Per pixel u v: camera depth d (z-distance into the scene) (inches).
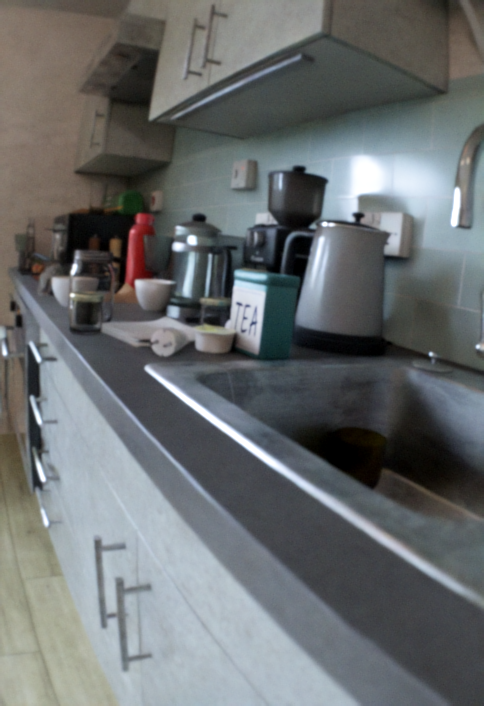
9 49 77.09
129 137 72.34
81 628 46.15
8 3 71.91
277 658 11.58
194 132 69.42
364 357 30.23
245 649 13.08
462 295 31.83
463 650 6.30
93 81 60.29
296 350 31.02
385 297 38.30
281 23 28.23
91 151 76.92
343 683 7.00
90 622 36.03
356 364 28.24
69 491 37.48
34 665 38.73
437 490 26.34
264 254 38.14
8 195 86.22
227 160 60.47
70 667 39.81
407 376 28.90
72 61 84.82
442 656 6.21
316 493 11.86
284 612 8.58
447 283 32.93
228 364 24.76
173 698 19.26
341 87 34.56
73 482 35.44
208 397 18.88
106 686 38.32
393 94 34.06
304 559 9.01
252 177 54.45
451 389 26.17
